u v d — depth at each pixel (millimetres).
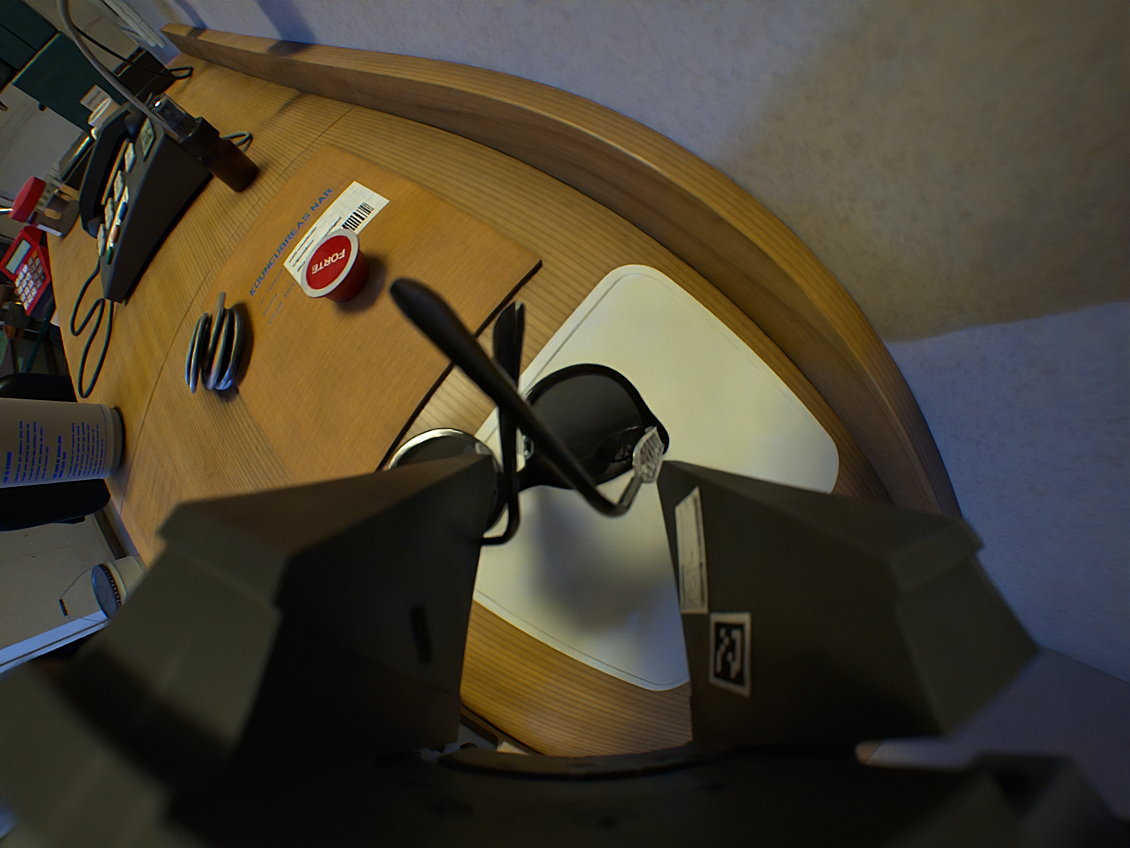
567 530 153
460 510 72
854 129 54
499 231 160
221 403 138
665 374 161
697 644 62
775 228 120
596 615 151
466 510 77
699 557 70
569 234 163
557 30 78
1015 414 62
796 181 96
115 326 119
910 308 93
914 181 51
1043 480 57
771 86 62
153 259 129
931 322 86
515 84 116
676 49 68
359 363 146
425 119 154
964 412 93
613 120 117
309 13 79
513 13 73
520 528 151
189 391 133
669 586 155
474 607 148
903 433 123
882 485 173
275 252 143
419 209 153
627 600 153
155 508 120
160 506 121
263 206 147
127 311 122
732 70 65
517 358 69
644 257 165
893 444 136
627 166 125
